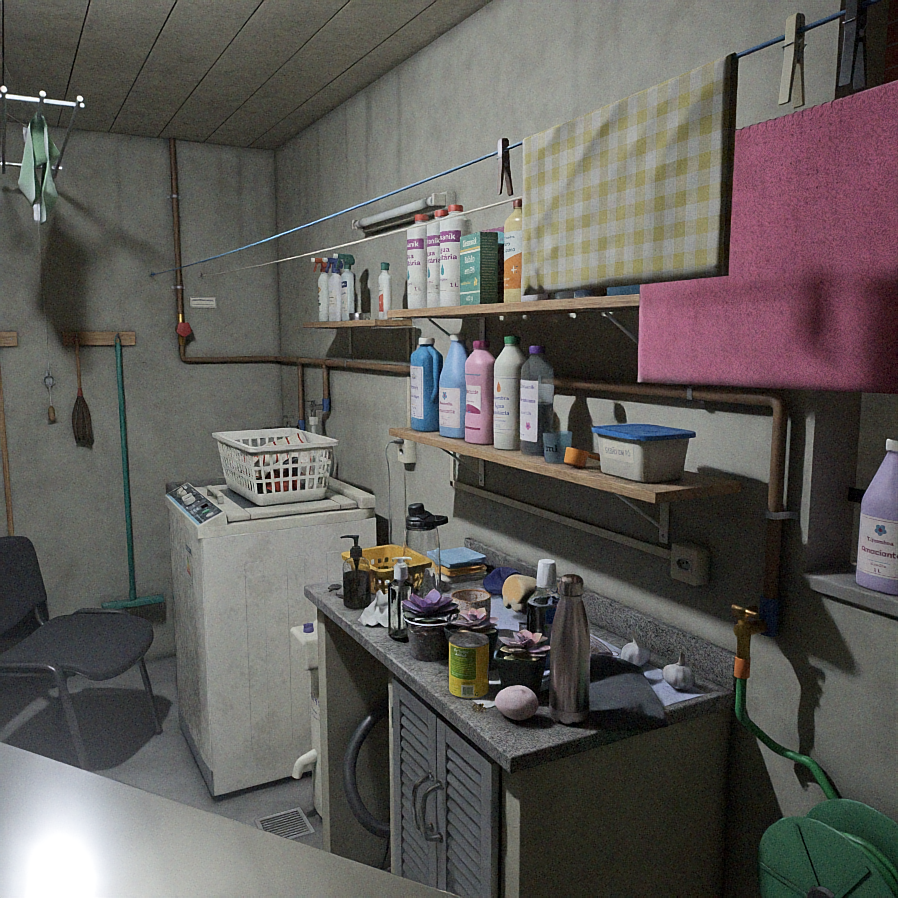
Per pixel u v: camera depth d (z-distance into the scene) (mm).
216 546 2569
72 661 2627
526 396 1746
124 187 3552
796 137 926
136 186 3575
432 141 2463
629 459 1452
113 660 2736
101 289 3559
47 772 412
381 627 1879
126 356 3641
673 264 811
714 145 755
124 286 3602
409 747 1691
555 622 1397
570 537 1987
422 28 2314
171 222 3662
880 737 1296
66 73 2702
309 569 2729
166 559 3836
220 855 346
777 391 1423
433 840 1559
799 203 929
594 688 1529
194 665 2753
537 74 1973
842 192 881
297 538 2695
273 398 3986
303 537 2705
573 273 953
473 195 2275
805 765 1397
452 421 2064
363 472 3135
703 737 1533
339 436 3337
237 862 341
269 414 3987
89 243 3514
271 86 2851
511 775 1358
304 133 3451
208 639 2594
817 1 1303
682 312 1099
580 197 932
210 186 3723
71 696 3471
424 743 1618
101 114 3205
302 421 3668
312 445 2745
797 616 1419
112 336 3587
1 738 3111
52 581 3610
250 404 3936
